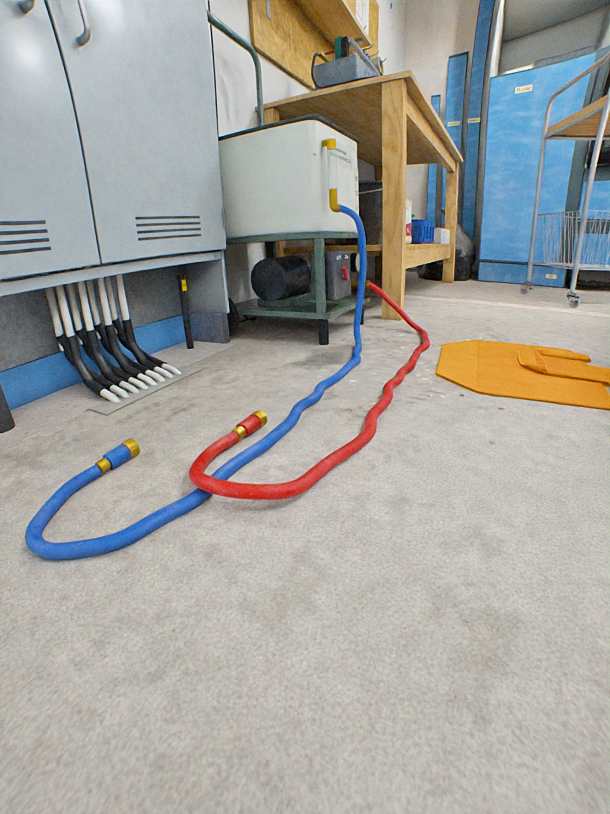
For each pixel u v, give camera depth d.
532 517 0.374
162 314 1.044
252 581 0.323
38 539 0.343
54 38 0.515
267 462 0.506
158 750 0.195
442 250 2.025
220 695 0.227
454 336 1.084
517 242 2.232
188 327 1.032
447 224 2.240
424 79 2.503
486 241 2.325
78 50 0.545
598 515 0.364
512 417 0.592
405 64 2.516
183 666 0.246
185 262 0.887
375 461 0.497
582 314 1.421
